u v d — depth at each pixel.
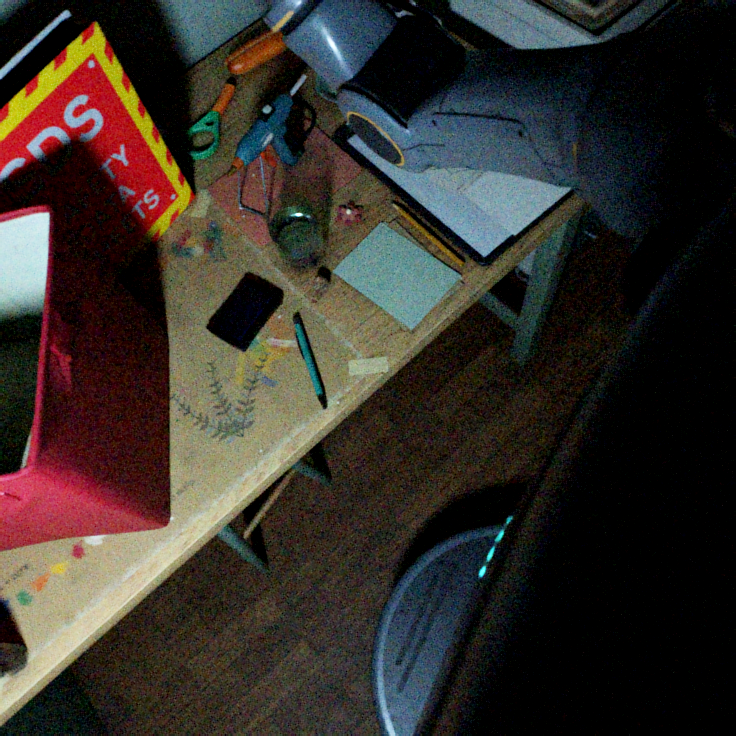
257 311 0.840
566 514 0.105
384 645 1.123
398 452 1.526
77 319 0.613
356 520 1.474
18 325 0.788
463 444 1.513
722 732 0.087
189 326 0.866
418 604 1.142
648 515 0.100
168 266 0.912
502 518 1.433
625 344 0.121
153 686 1.386
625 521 0.100
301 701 1.337
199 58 1.092
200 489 0.770
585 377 1.540
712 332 0.111
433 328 0.817
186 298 0.885
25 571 0.758
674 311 0.116
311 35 0.442
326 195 0.922
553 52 0.334
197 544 0.757
